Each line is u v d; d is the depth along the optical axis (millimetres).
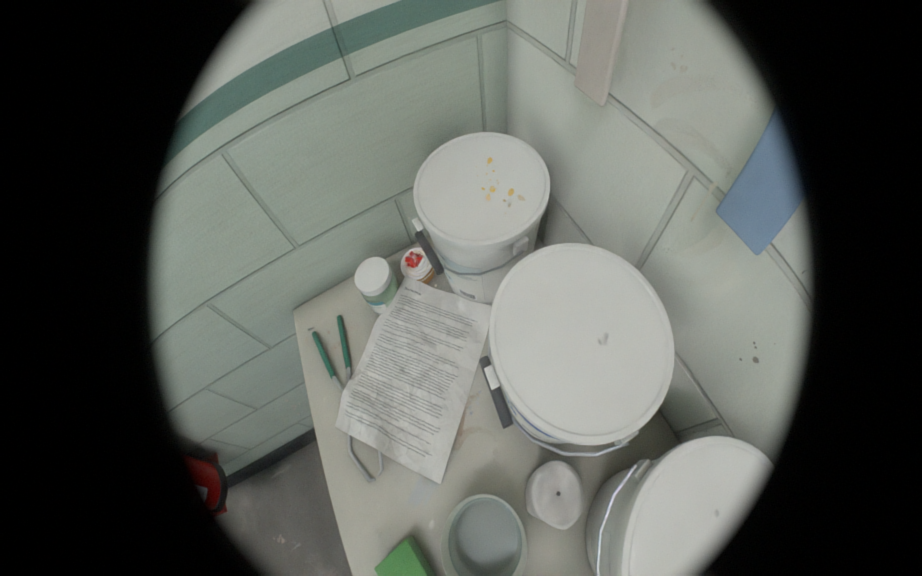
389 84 410
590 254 366
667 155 281
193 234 391
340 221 527
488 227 398
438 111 478
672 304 355
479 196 425
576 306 336
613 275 351
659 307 326
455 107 489
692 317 331
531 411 288
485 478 439
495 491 430
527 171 441
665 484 248
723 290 277
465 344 538
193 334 503
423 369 516
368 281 506
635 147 314
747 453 248
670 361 297
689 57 216
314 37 322
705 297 302
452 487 437
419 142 501
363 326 571
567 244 374
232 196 393
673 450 259
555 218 543
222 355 581
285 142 387
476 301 545
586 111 361
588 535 375
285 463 1080
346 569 907
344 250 576
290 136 386
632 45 262
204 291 462
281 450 1026
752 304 250
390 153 487
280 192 431
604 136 351
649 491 247
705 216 267
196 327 498
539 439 458
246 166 378
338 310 591
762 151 157
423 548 400
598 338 317
